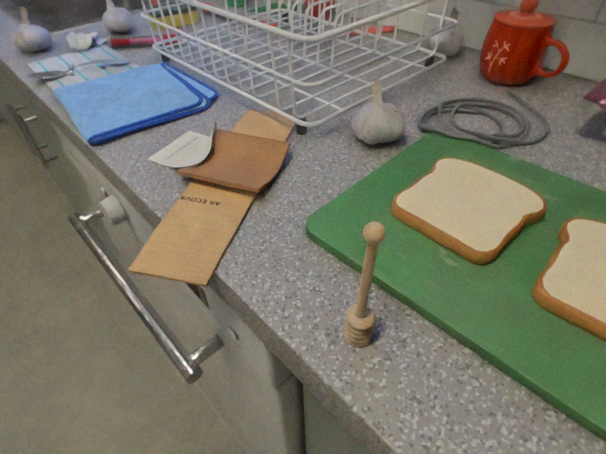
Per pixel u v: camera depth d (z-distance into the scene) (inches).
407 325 11.50
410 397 9.97
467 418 9.57
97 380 47.69
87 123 20.10
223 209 15.33
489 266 12.49
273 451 24.52
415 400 9.91
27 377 48.20
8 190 76.22
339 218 14.32
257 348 14.76
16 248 64.57
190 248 13.84
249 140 17.88
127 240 27.63
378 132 17.64
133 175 17.37
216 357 23.48
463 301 11.54
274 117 20.66
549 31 20.78
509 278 12.12
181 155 18.41
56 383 47.55
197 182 16.66
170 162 18.00
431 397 9.96
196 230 14.48
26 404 45.78
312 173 17.14
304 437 22.62
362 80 22.14
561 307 10.83
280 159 17.20
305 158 18.00
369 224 8.41
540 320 11.01
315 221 14.24
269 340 12.27
